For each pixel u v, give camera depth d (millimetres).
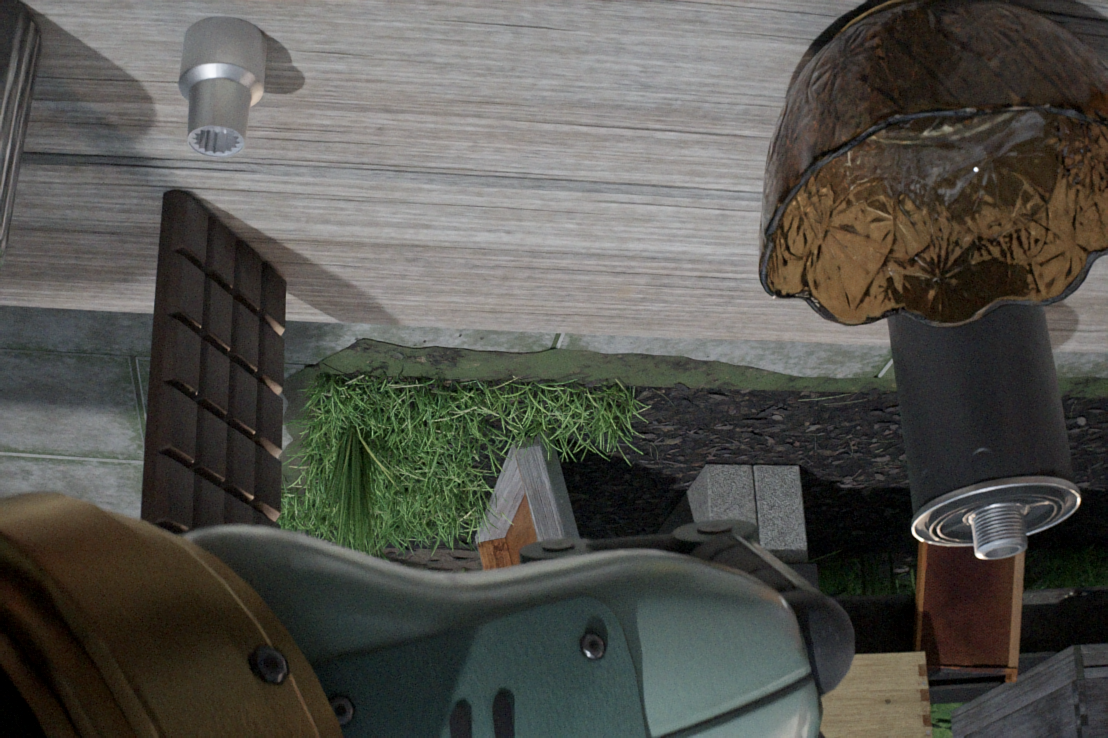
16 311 2412
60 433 2854
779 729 178
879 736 2678
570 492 3122
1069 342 770
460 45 548
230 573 147
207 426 600
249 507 615
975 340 646
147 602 130
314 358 2570
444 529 3082
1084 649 2829
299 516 3238
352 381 2595
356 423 2674
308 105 579
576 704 163
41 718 120
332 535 3341
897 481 3137
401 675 155
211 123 514
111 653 123
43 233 659
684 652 172
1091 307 735
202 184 627
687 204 645
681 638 173
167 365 589
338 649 155
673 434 2876
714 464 3002
